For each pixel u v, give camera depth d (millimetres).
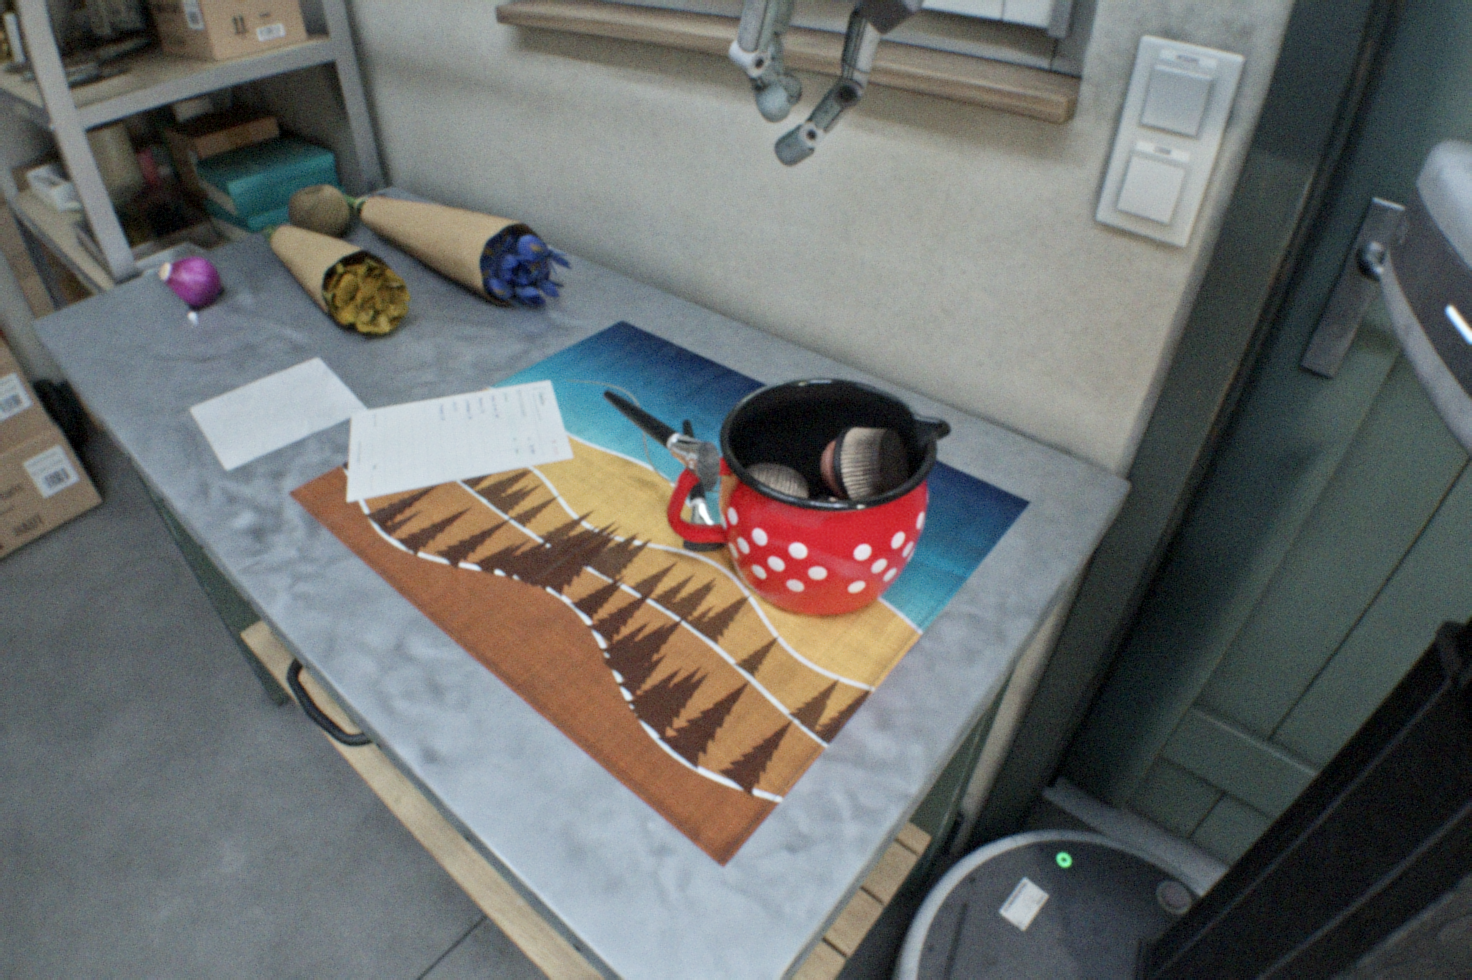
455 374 883
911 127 733
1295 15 486
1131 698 1229
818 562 551
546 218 1163
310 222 1134
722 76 838
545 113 1048
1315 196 548
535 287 1024
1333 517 905
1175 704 1178
